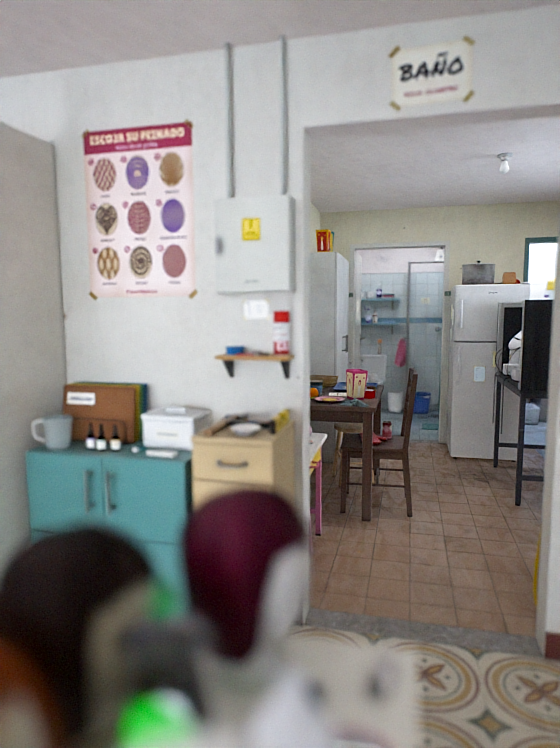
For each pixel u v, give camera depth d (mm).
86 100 2228
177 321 2245
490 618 2309
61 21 1868
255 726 511
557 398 1935
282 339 2067
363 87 1958
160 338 2273
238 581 734
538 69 1816
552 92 1814
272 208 1992
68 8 1789
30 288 2158
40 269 2214
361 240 5360
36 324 2198
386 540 3109
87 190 2273
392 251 7122
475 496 3846
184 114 2133
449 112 1899
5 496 2050
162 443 2099
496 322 4539
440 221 5159
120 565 652
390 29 1913
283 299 2124
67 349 2390
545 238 4953
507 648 2102
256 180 2094
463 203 5010
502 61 1839
